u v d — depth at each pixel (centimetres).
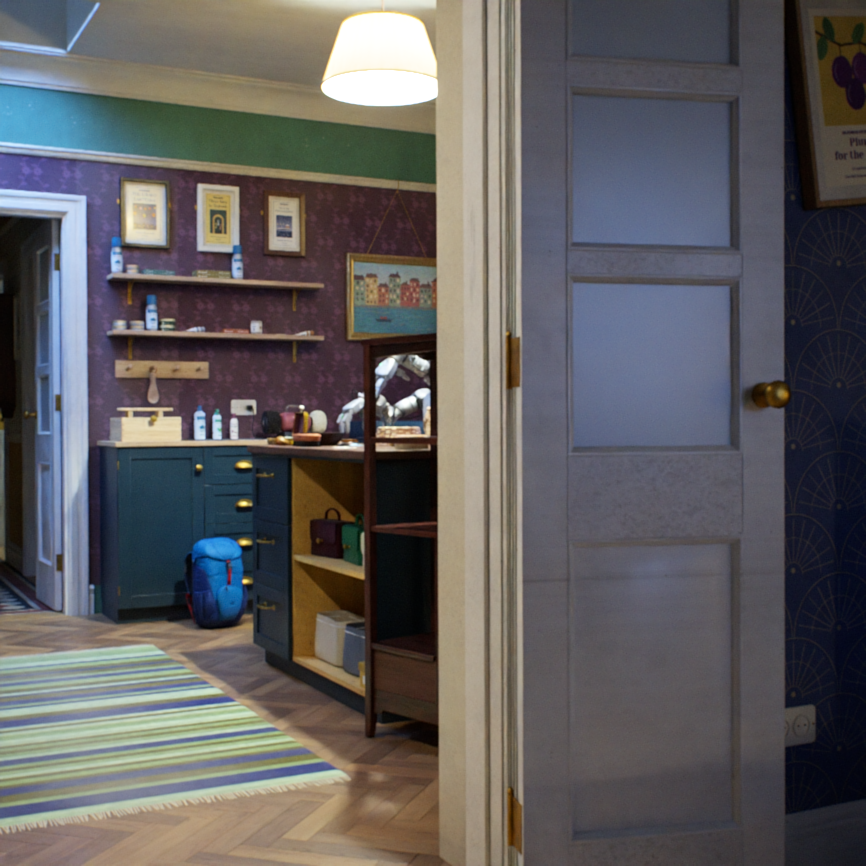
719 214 222.2
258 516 486.4
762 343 222.7
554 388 214.4
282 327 669.1
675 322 220.6
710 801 222.1
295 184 671.9
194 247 646.0
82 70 613.0
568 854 215.9
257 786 325.0
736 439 222.3
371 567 373.7
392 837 285.8
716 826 222.1
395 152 700.0
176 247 641.6
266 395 665.1
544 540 214.3
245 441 611.5
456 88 262.3
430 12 543.1
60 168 613.9
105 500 610.1
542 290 213.8
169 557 596.4
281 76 642.7
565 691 215.4
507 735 222.3
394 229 700.0
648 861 219.0
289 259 670.7
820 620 259.0
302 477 457.5
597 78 215.5
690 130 220.8
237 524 611.4
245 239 659.0
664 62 218.0
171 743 368.5
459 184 261.4
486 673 226.6
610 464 216.8
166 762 347.9
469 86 229.4
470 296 229.8
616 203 218.0
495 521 224.2
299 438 451.0
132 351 631.3
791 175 254.3
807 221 256.4
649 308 219.5
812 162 251.7
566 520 215.1
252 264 660.9
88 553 619.4
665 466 219.0
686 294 221.0
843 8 256.8
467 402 231.3
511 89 220.8
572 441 215.8
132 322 620.2
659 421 220.1
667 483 219.1
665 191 219.9
